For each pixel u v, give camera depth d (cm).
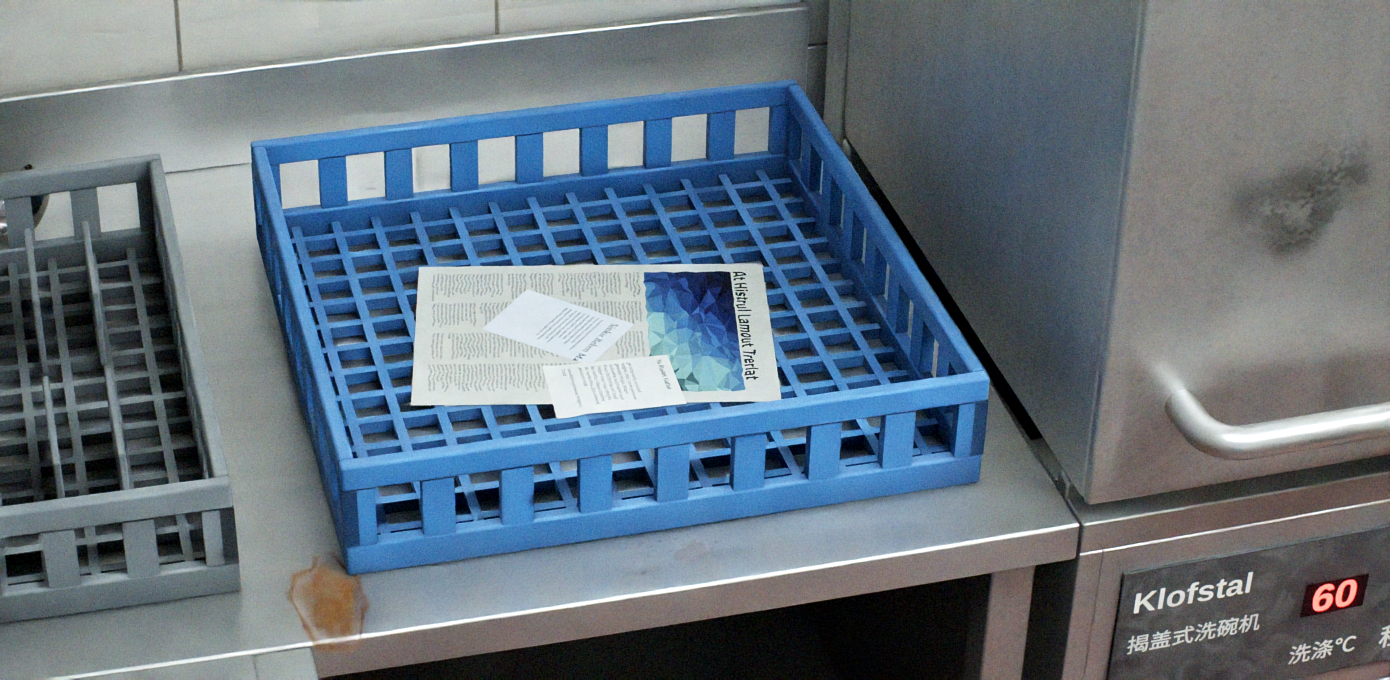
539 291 230.4
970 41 218.2
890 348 224.6
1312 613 219.4
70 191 230.5
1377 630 223.0
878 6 239.7
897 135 239.5
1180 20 184.4
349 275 232.0
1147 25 184.0
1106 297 197.6
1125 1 186.7
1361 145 194.8
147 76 243.8
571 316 227.2
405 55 249.1
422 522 199.3
